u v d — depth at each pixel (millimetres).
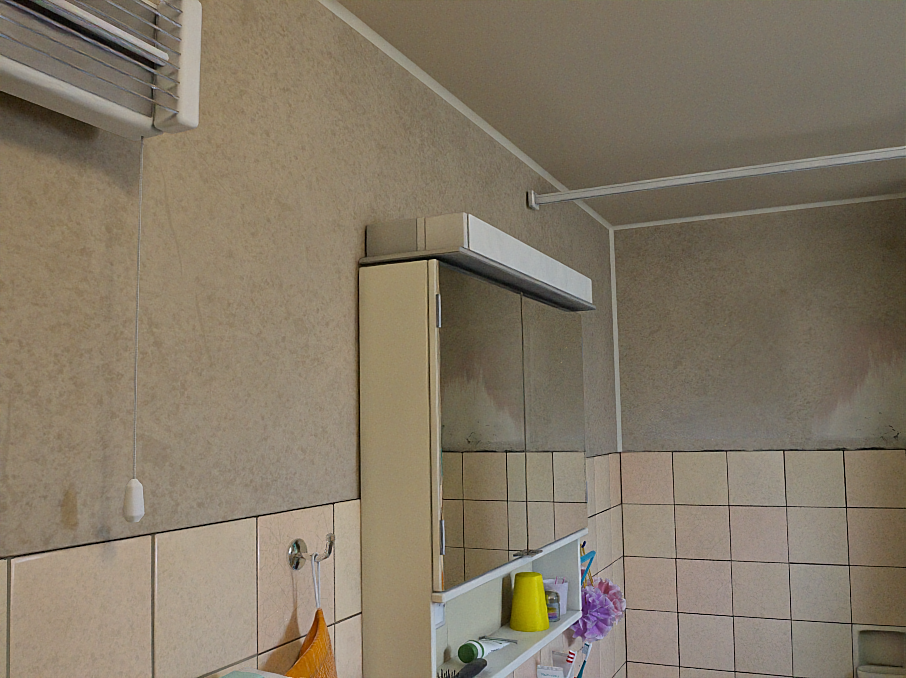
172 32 684
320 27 1080
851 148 1747
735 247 2295
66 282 693
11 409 637
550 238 1925
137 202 772
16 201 652
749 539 2206
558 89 1418
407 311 1082
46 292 674
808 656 2114
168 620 766
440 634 1263
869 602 2063
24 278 655
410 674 1035
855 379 2130
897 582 2039
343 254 1100
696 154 1784
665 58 1297
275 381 949
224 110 894
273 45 982
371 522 1078
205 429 838
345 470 1072
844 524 2106
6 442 631
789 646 2137
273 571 914
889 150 1480
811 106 1504
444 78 1365
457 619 1321
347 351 1094
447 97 1433
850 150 1761
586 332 2155
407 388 1072
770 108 1514
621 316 2422
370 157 1181
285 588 932
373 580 1070
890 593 2043
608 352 2353
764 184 2023
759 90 1429
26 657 626
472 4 1118
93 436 709
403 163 1273
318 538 997
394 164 1246
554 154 1773
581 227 2175
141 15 678
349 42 1145
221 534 841
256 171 940
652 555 2317
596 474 2141
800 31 1203
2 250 638
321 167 1063
